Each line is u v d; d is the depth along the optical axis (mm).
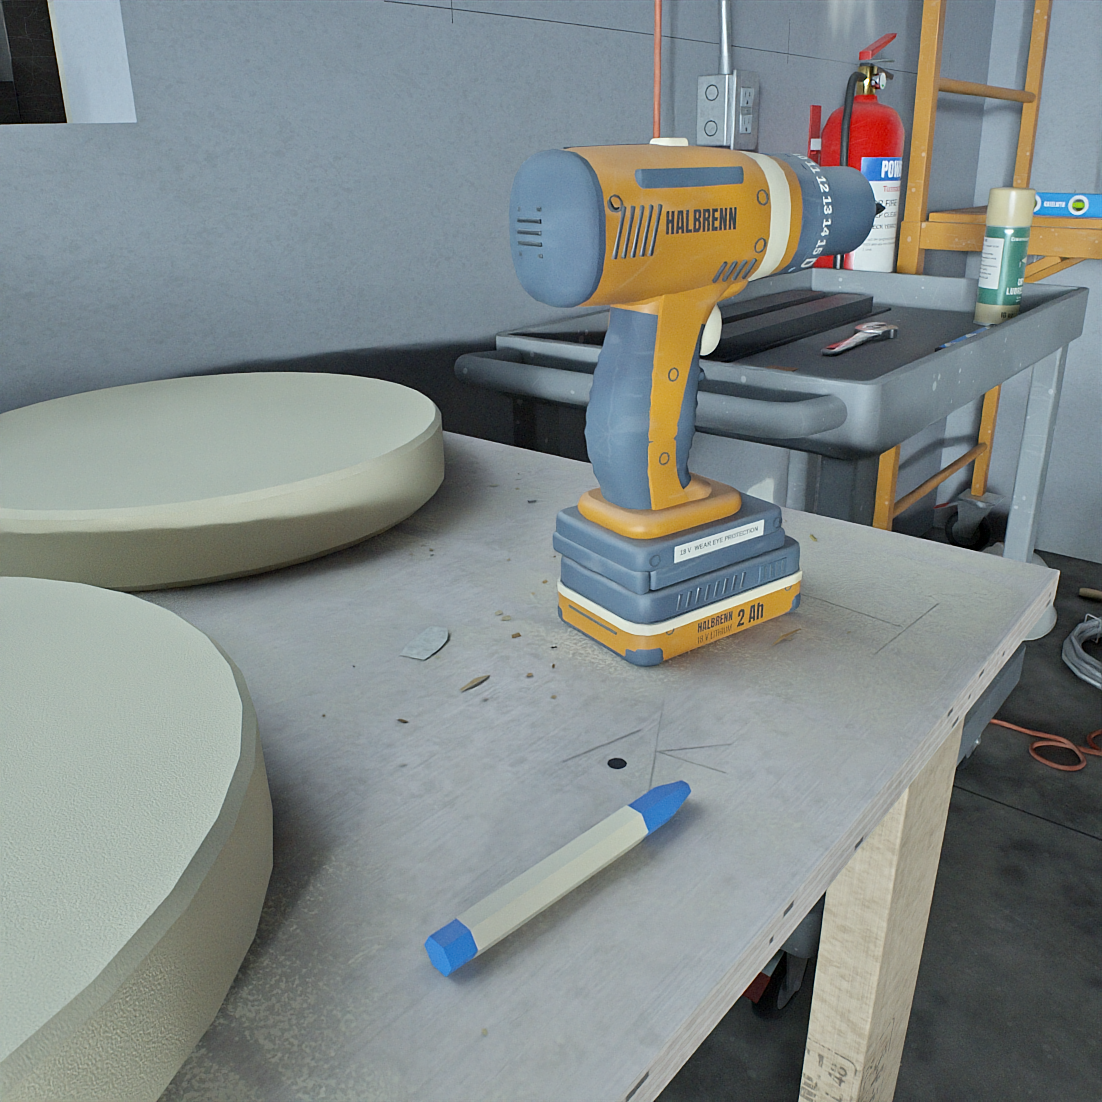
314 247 1005
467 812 346
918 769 387
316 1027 260
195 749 299
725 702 411
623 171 363
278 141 943
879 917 537
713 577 446
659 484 430
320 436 633
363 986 273
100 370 862
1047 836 1567
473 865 320
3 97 864
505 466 729
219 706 322
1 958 219
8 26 851
